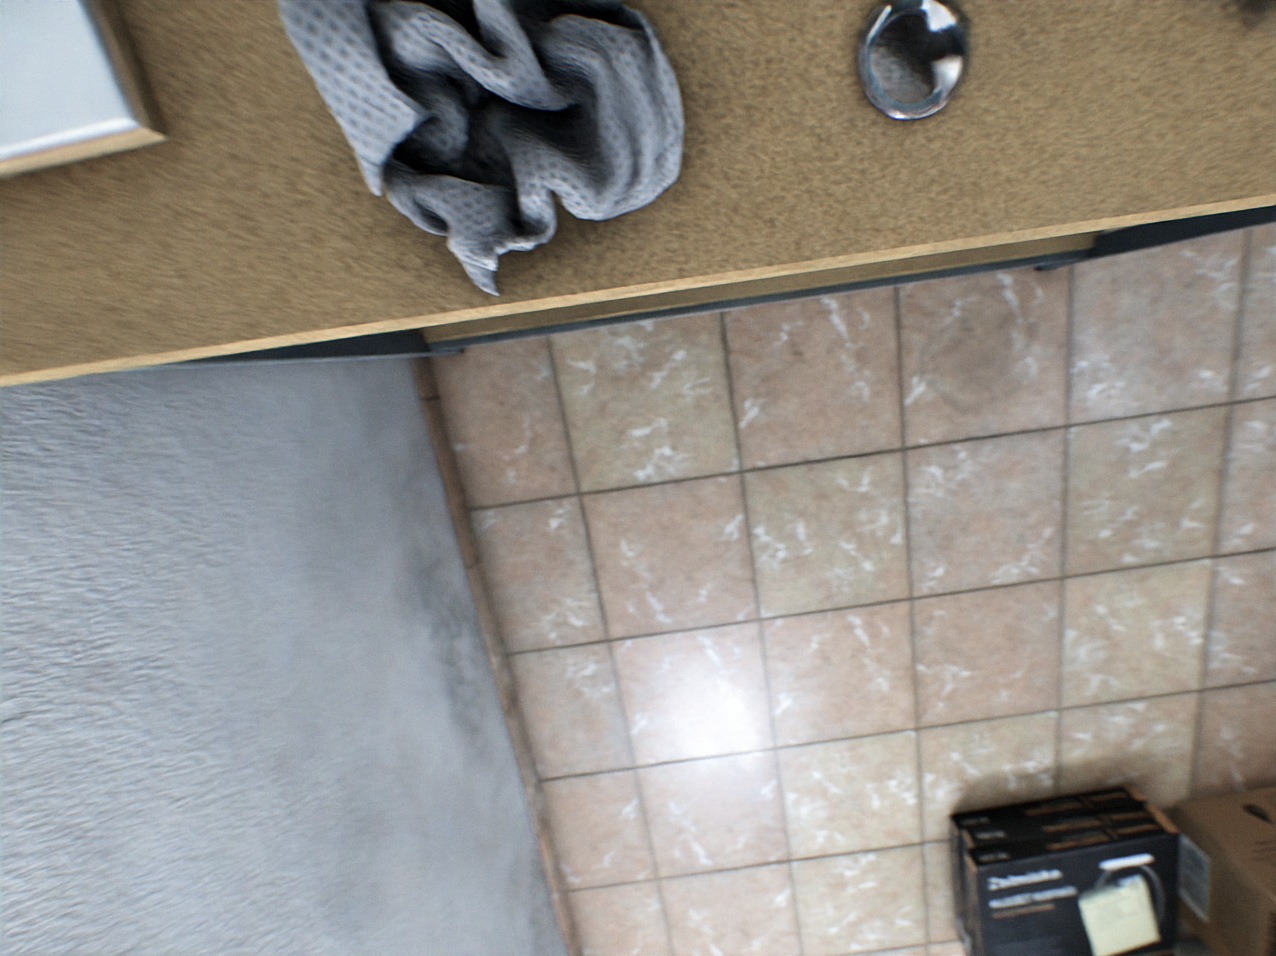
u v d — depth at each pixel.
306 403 0.791
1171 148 0.297
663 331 1.155
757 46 0.280
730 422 1.207
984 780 1.463
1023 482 1.260
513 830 1.265
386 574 0.923
